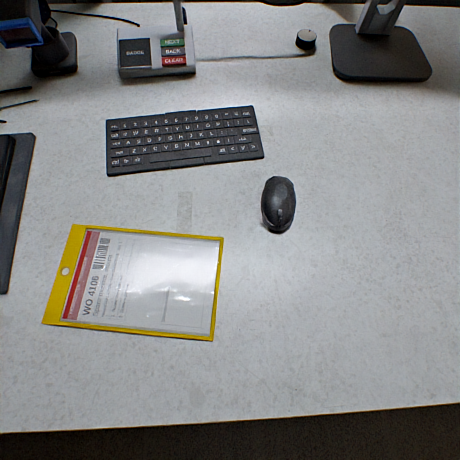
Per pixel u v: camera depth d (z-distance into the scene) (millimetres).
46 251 470
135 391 398
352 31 685
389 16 646
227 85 622
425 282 471
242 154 542
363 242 494
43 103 588
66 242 475
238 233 493
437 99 629
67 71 612
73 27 680
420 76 634
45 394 393
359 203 522
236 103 603
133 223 493
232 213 507
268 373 413
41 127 564
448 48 697
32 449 1038
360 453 1067
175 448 1056
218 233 492
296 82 632
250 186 528
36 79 613
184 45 616
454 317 451
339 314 447
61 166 532
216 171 538
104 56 645
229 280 462
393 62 648
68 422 381
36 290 446
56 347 416
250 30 694
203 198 516
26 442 1045
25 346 415
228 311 444
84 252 469
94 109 585
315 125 588
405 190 536
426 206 525
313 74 644
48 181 519
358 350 428
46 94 597
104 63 636
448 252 492
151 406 392
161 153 533
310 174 542
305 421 1102
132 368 409
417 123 600
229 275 465
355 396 405
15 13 456
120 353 416
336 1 816
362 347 430
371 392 407
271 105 604
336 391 406
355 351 427
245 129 557
